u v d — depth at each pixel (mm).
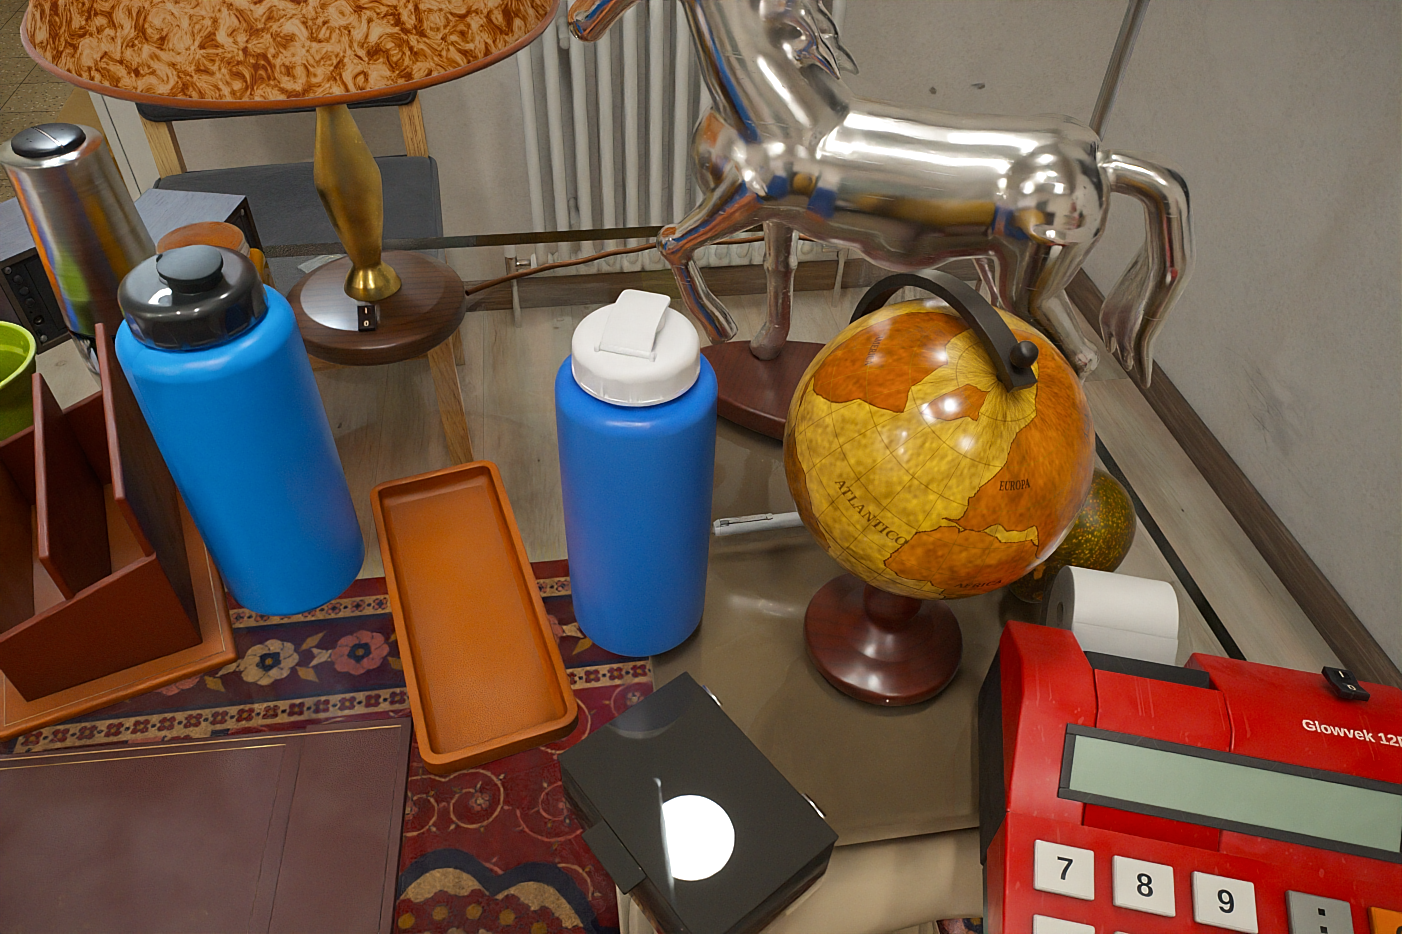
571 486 521
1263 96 1627
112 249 679
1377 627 1486
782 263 730
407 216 1499
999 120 602
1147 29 1917
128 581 543
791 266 733
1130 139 2002
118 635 563
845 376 462
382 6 562
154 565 544
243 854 508
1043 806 475
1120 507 602
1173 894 451
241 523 553
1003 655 536
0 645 531
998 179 589
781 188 616
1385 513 1454
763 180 618
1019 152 586
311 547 586
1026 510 440
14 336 695
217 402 495
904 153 598
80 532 589
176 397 489
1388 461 1441
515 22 627
